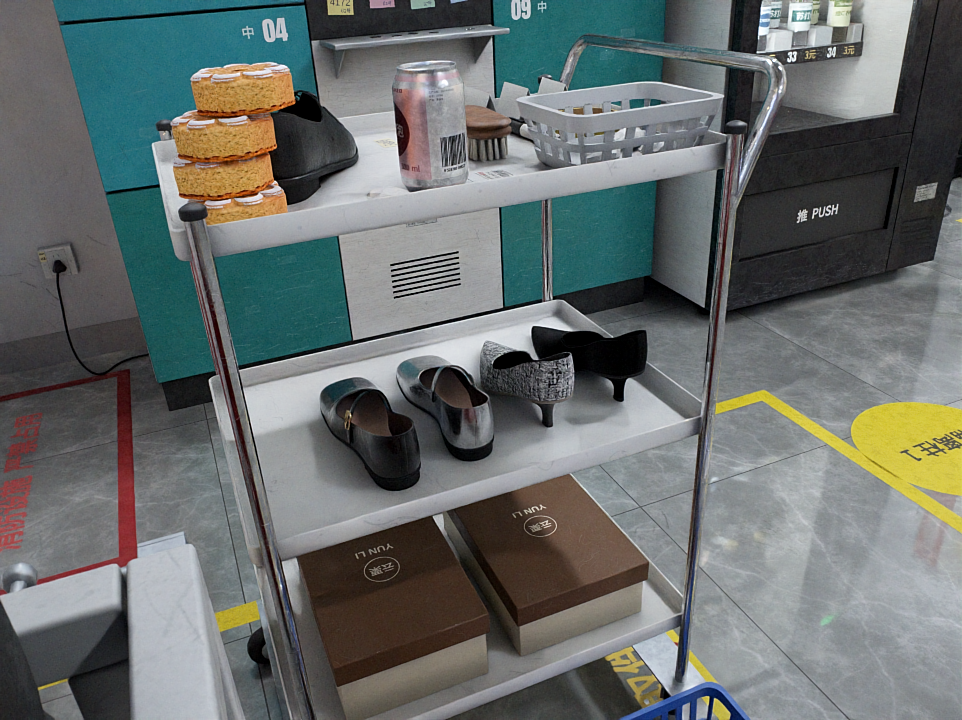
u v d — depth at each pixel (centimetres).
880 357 213.5
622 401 100.4
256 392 107.6
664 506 162.2
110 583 27.9
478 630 97.9
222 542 159.2
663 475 171.6
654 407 98.9
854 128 223.0
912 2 223.1
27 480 182.3
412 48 190.2
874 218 243.0
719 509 160.4
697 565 101.0
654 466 174.7
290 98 65.9
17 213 215.8
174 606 26.8
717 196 218.5
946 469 168.0
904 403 192.2
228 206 64.5
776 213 226.3
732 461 174.8
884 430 182.3
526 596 101.7
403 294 216.9
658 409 98.4
